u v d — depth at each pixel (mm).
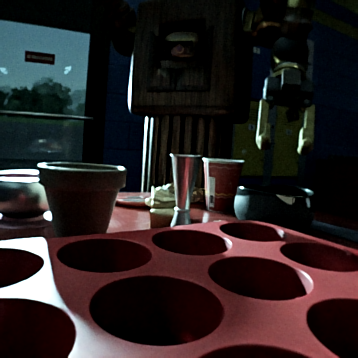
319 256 269
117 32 934
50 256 201
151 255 223
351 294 169
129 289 181
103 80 2080
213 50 771
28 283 160
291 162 2336
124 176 378
